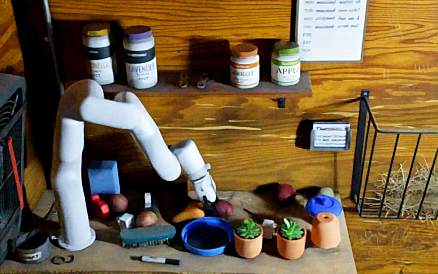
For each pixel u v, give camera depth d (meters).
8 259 1.973
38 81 2.203
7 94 1.366
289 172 2.226
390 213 2.130
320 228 1.887
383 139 2.132
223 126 2.146
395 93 2.041
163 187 2.296
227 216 2.099
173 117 2.141
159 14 1.954
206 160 2.223
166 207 2.201
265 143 2.171
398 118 2.088
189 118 2.139
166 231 1.995
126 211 2.186
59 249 2.008
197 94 1.901
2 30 1.953
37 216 2.177
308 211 2.023
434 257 2.379
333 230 1.886
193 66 2.037
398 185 2.218
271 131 2.144
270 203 2.205
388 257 2.395
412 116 2.080
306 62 1.987
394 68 1.997
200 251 1.933
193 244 2.000
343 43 1.946
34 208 2.221
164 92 1.906
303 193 2.258
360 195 2.257
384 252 2.384
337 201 2.045
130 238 1.971
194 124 2.150
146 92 1.909
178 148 1.955
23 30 2.108
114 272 1.911
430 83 2.016
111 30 1.992
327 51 1.963
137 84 1.921
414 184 2.215
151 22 1.969
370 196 2.256
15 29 2.055
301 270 1.882
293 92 1.878
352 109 2.081
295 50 1.876
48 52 2.143
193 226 2.074
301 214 2.141
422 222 2.300
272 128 2.138
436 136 2.113
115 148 2.221
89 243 2.017
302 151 2.178
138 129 1.853
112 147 2.220
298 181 2.244
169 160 1.885
